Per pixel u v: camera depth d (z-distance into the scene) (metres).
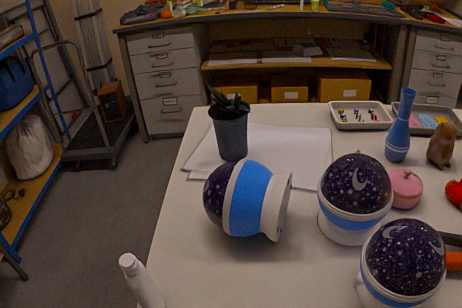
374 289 0.407
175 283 0.502
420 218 0.589
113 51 2.354
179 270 0.521
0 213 1.421
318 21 2.265
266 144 0.767
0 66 1.582
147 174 1.959
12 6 1.486
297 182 0.669
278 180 0.504
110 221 1.674
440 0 2.059
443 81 1.894
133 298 1.331
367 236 0.545
